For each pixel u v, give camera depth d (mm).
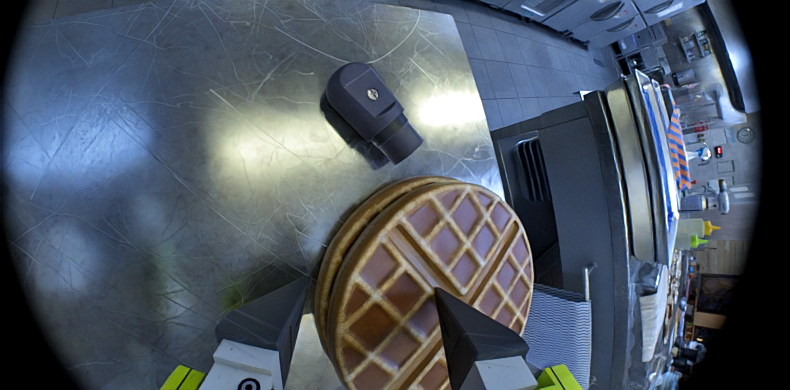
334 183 156
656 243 355
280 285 130
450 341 96
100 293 84
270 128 144
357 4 190
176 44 125
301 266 137
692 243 403
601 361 437
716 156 2620
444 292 127
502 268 158
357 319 110
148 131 112
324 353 131
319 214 148
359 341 107
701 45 2572
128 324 87
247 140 137
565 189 551
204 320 107
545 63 1963
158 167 112
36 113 79
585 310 450
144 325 91
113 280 89
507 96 1557
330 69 169
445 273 134
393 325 116
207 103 130
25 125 74
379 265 121
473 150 214
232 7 144
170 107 120
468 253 145
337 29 177
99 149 97
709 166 2770
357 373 102
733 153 2338
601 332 450
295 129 151
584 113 480
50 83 84
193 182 120
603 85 2834
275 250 133
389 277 120
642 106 365
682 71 2869
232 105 136
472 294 145
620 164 429
